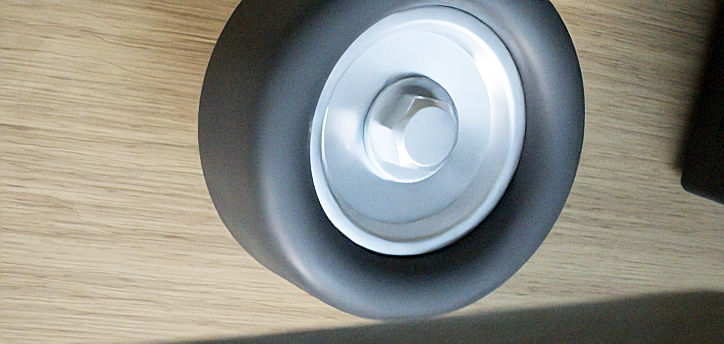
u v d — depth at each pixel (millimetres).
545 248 318
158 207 276
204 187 279
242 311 289
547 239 318
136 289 278
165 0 267
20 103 259
